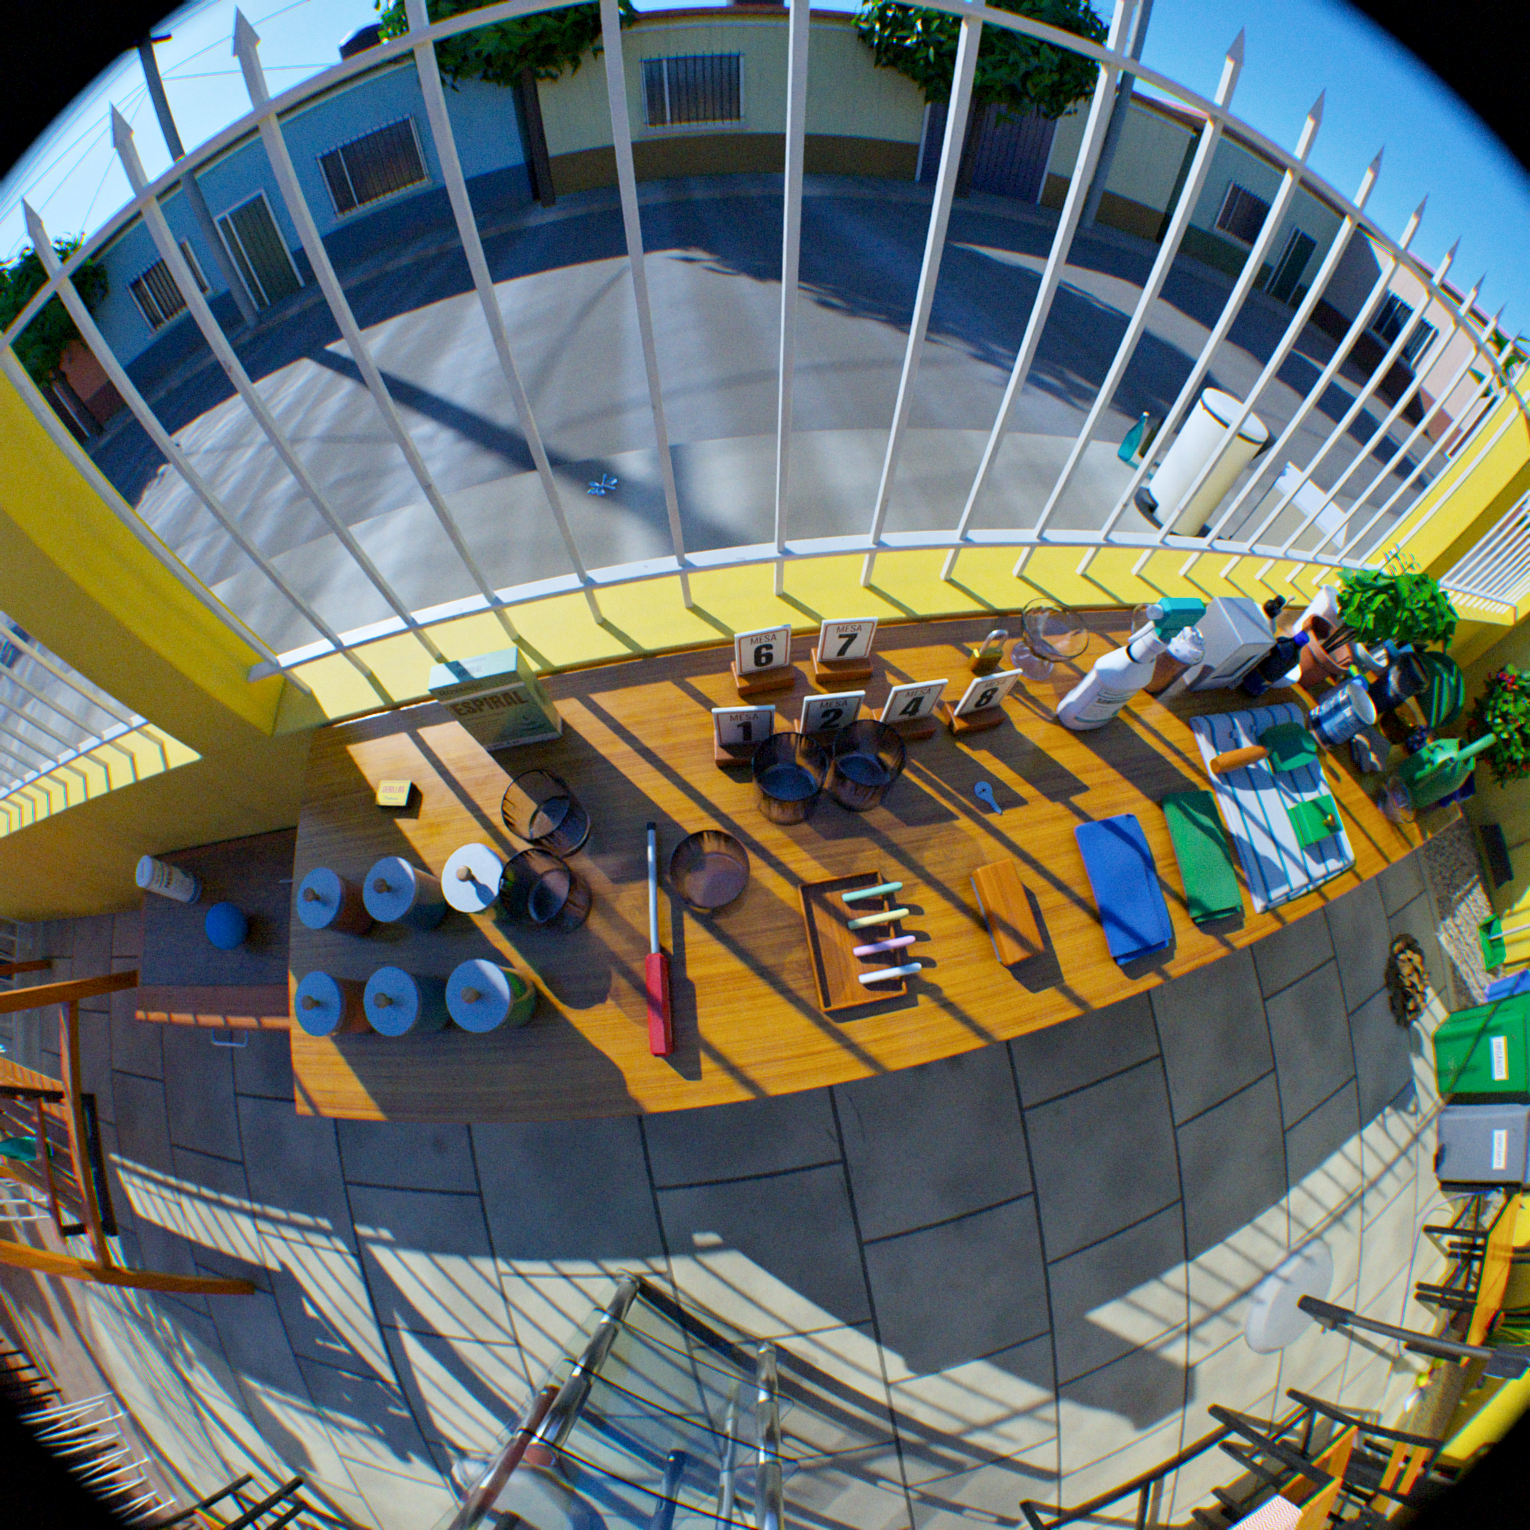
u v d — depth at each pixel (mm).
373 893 549
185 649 520
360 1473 614
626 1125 1262
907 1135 1259
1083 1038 1342
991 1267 1103
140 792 722
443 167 209
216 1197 1012
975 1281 1089
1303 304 324
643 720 732
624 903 641
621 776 702
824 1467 837
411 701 750
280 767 809
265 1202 1048
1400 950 1351
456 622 799
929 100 3832
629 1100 557
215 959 892
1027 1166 1213
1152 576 867
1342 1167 1072
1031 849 671
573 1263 1104
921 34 2581
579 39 2498
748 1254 1136
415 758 709
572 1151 1228
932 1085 1308
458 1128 1229
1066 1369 937
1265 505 1632
